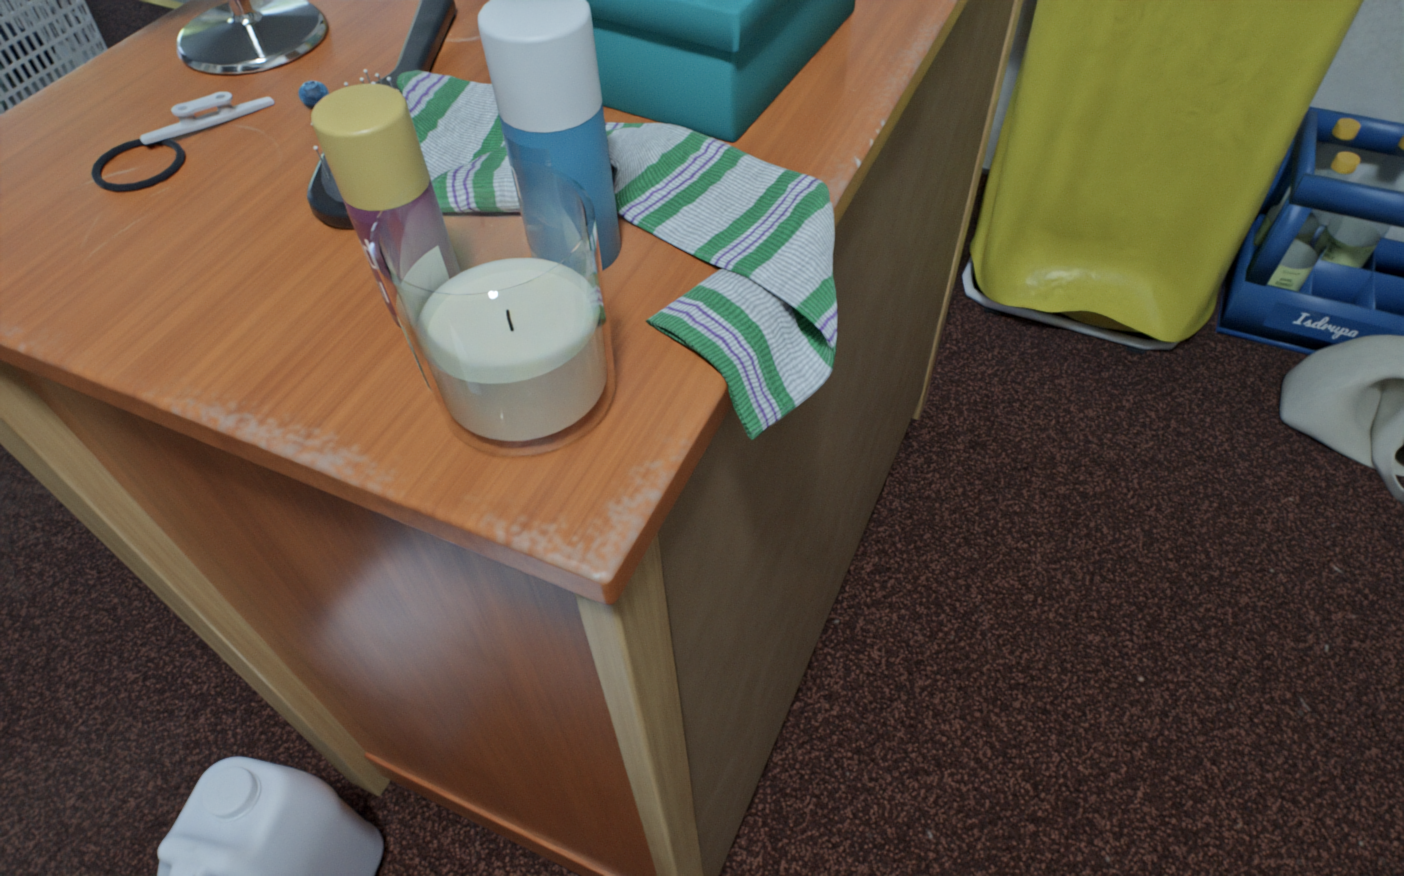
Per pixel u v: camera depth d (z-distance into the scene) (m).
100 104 0.520
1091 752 1.072
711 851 0.837
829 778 1.061
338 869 0.906
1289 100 1.115
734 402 0.380
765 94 0.491
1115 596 1.198
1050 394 1.418
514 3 0.344
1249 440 1.352
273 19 0.554
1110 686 1.122
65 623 1.212
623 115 0.500
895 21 0.556
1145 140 1.242
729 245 0.422
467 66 0.536
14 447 0.558
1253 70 1.128
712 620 0.530
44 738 1.115
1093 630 1.169
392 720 0.806
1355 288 1.441
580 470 0.349
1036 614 1.185
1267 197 1.458
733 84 0.454
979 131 0.968
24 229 0.450
